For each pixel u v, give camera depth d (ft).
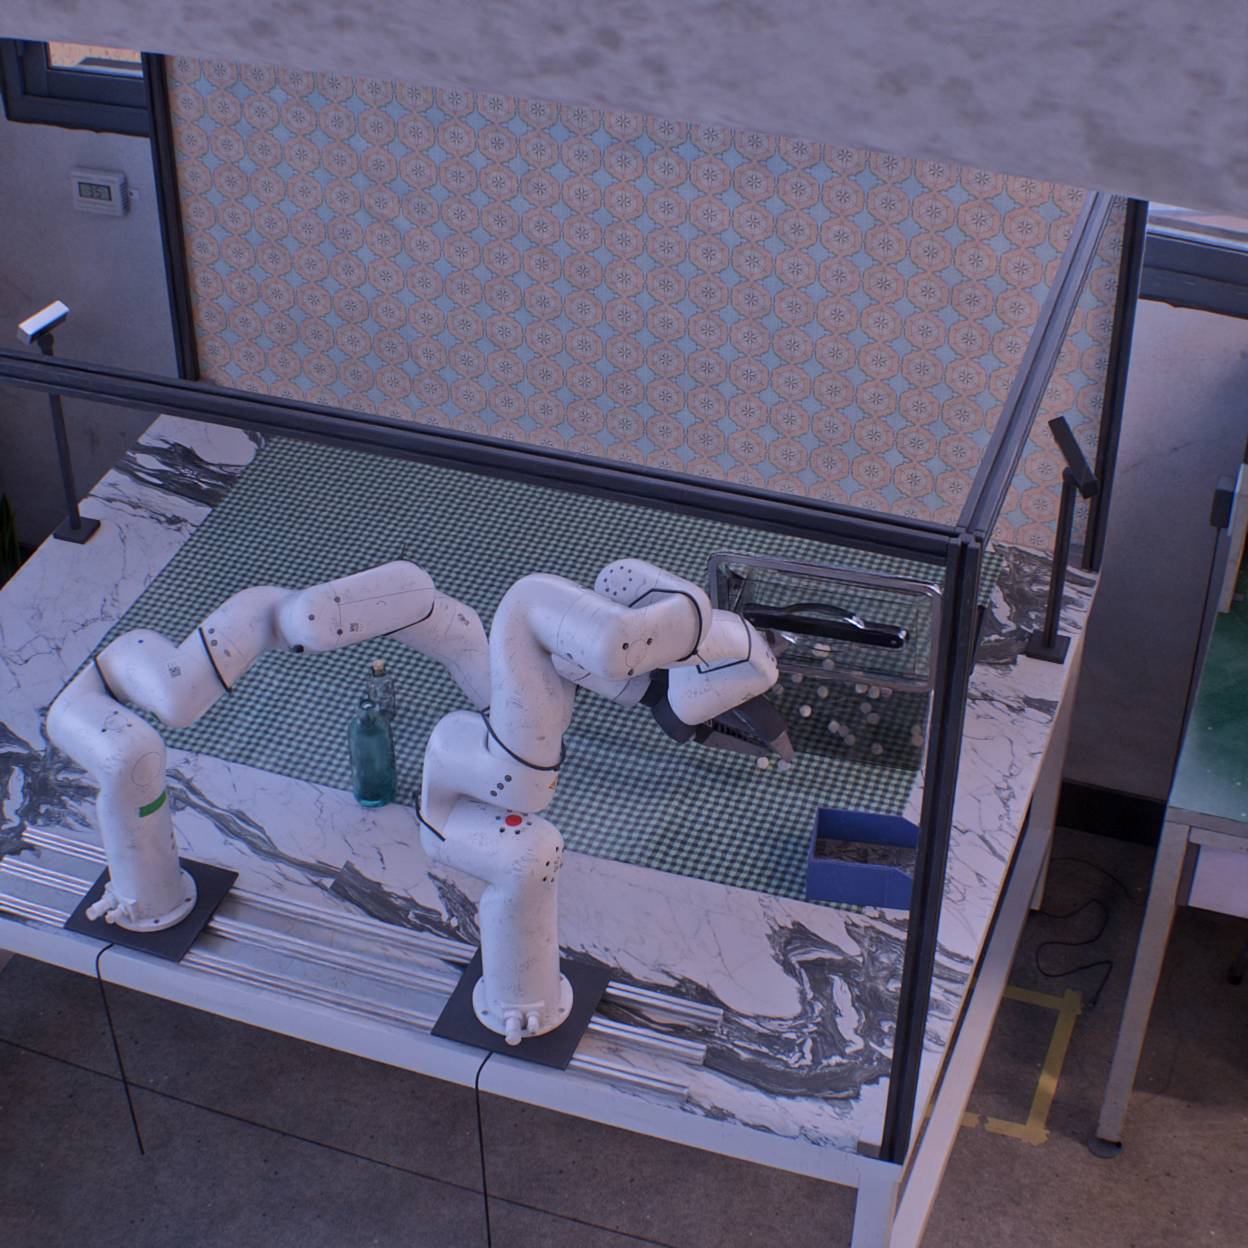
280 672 11.346
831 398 12.021
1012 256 11.147
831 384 11.969
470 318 12.509
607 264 11.998
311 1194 11.887
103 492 12.634
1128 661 13.223
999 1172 11.957
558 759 8.734
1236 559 11.409
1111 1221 11.663
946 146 1.087
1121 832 13.952
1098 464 11.573
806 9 1.067
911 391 11.824
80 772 10.778
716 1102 9.169
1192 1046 12.629
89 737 9.337
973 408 11.753
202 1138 12.184
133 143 13.507
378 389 13.025
